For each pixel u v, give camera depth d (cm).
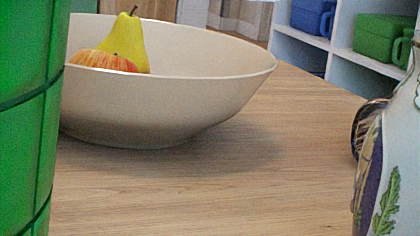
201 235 59.0
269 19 590.5
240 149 79.9
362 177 49.3
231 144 81.1
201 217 62.2
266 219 63.5
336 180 74.7
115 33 81.9
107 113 69.5
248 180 71.6
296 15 233.1
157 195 65.3
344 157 81.9
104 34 91.4
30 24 20.3
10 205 21.4
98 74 66.5
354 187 51.8
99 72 66.3
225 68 87.7
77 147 74.0
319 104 102.0
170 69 90.9
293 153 80.9
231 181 70.8
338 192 71.7
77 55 74.6
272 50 241.7
